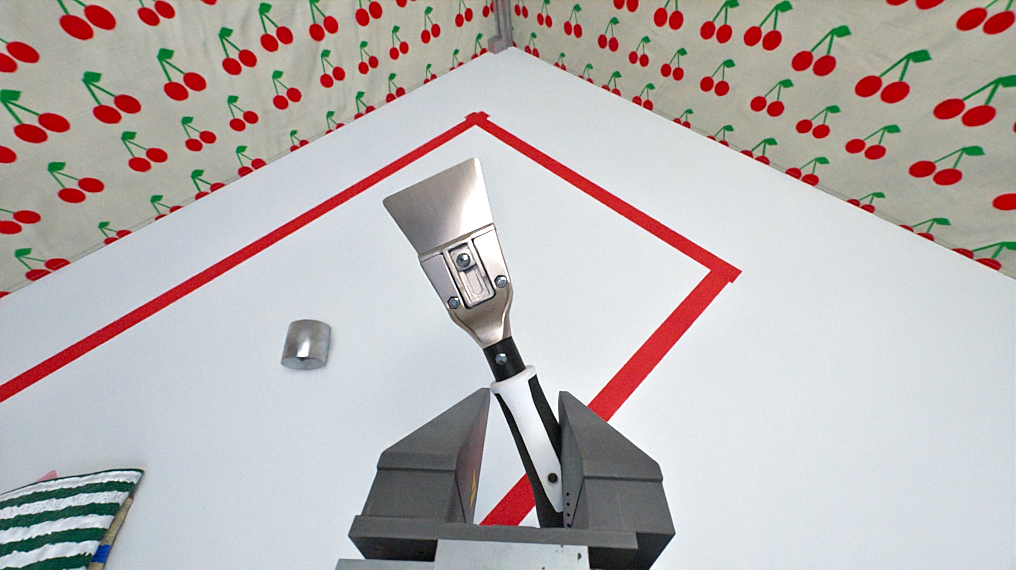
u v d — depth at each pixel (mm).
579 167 634
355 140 703
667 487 370
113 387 454
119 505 367
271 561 352
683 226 553
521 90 772
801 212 557
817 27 465
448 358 455
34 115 457
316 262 546
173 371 462
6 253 513
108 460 408
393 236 567
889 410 400
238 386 447
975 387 410
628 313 478
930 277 487
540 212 581
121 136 521
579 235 552
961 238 494
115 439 420
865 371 424
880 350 437
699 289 492
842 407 404
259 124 629
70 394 452
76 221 542
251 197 629
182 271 548
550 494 178
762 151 608
